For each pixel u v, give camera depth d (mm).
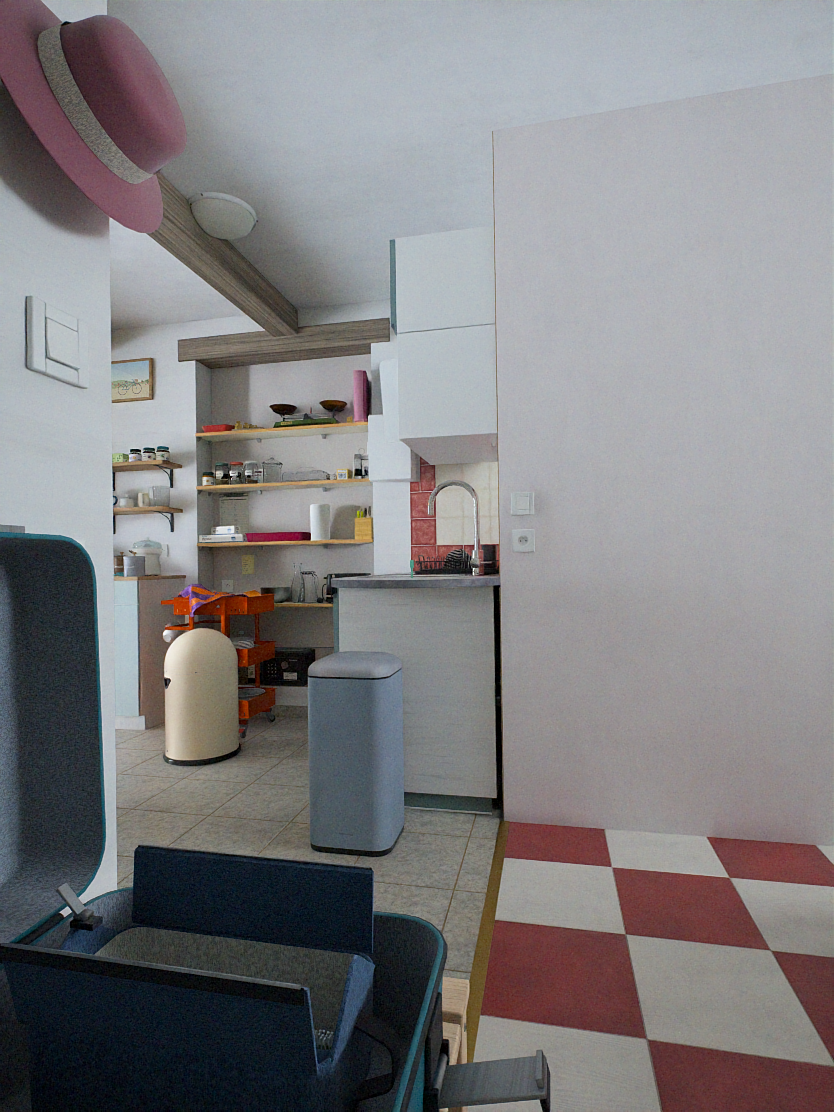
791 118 1973
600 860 1871
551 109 2085
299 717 3657
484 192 2547
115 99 626
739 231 2005
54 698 627
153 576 3521
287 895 527
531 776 2143
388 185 2490
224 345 3773
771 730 1978
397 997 546
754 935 1488
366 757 1914
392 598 2284
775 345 1980
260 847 1991
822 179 1953
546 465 2136
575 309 2117
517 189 2162
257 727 3465
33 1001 429
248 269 3071
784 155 1977
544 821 2133
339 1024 415
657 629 2055
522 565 2153
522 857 1897
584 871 1806
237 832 2106
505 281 2170
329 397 3827
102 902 590
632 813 2070
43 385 680
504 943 1471
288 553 3883
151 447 3895
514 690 2157
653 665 2057
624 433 2080
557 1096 1049
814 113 1959
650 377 2063
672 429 2047
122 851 1978
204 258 2743
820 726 1948
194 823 2185
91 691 619
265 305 3258
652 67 1913
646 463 2065
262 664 3715
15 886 593
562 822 2120
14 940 511
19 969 424
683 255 2042
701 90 2010
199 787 2539
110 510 780
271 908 529
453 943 1474
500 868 1826
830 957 1403
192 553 3829
